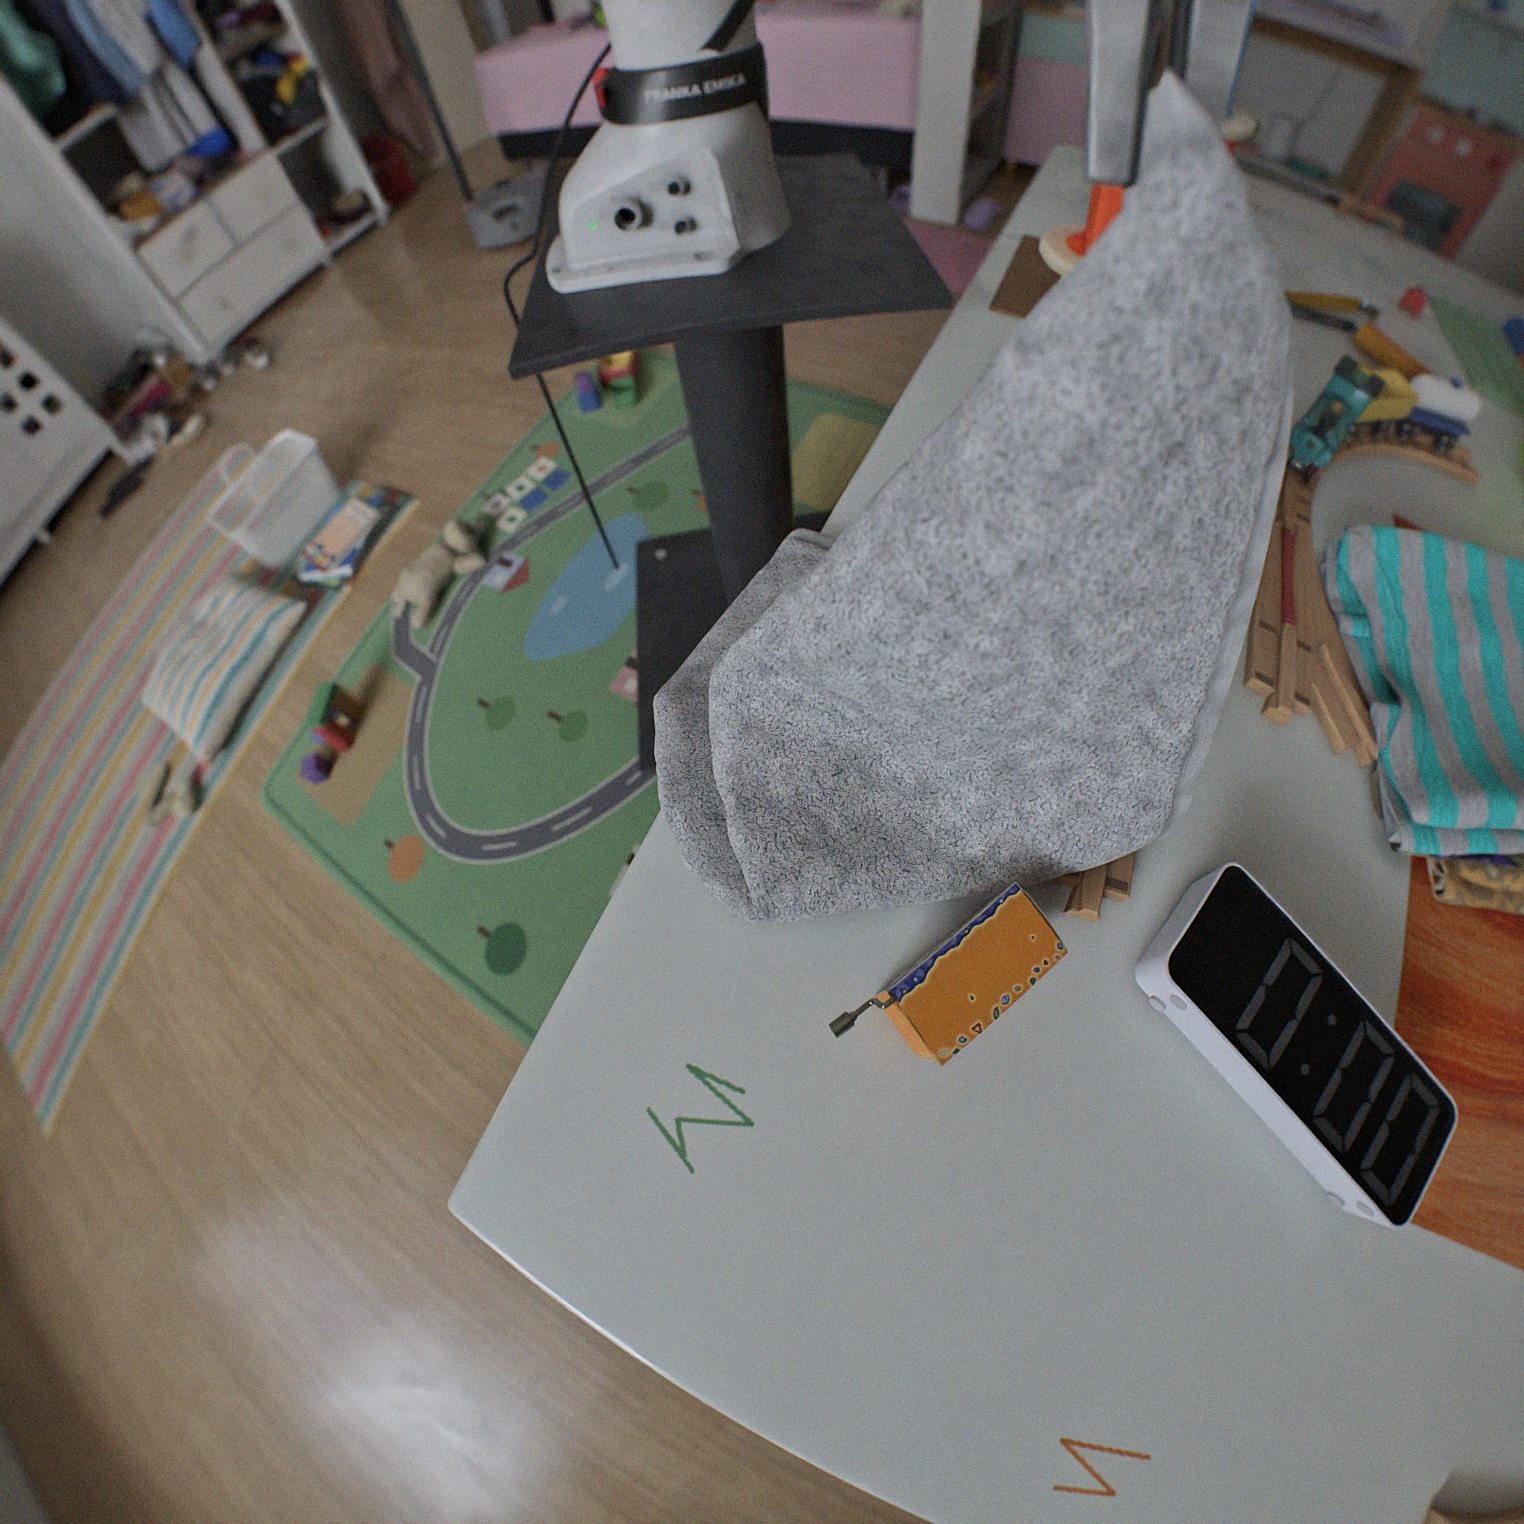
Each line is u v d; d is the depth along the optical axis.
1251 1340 0.158
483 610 1.094
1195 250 0.071
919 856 0.222
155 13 1.064
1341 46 0.969
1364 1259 0.159
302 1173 0.730
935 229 1.540
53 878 0.996
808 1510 0.510
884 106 1.326
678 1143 0.222
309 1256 0.678
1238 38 0.053
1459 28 0.742
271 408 1.627
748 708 0.239
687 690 0.274
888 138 1.409
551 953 0.831
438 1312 0.644
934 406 0.367
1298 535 0.290
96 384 1.756
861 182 0.464
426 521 1.231
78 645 1.316
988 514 0.126
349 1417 0.580
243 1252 0.680
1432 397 0.278
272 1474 0.537
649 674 0.976
